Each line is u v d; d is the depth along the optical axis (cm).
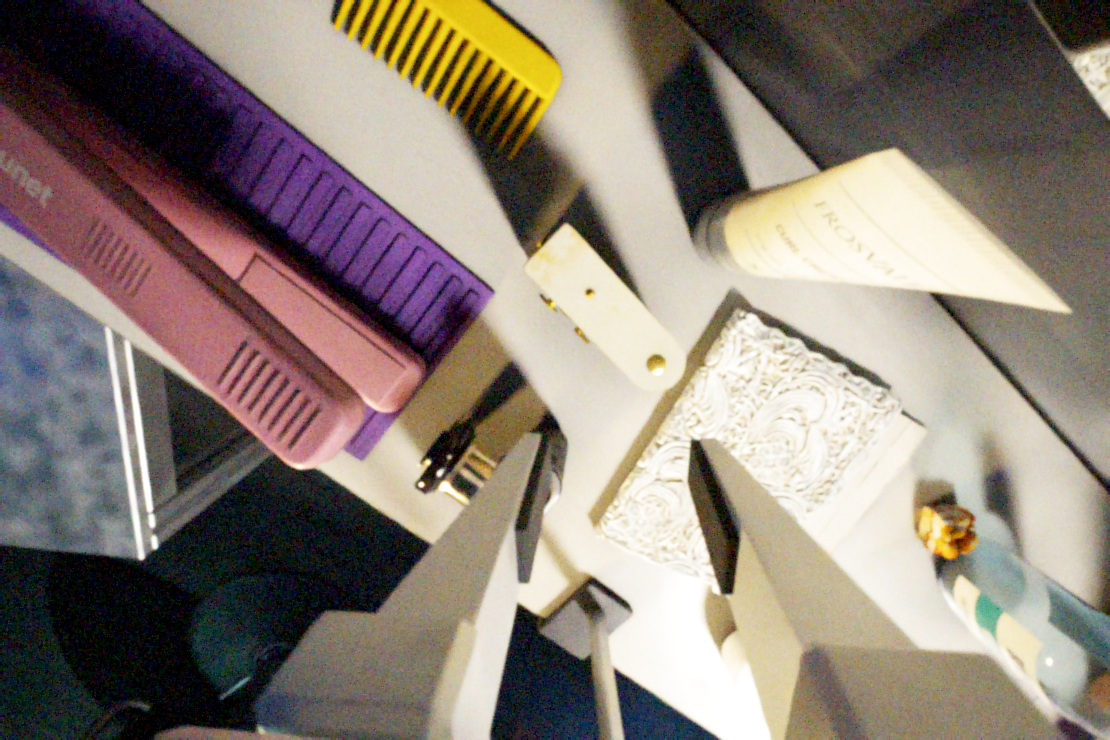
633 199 25.8
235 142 24.4
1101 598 34.8
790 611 5.1
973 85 15.0
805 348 27.7
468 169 25.2
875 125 19.8
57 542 43.9
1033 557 33.6
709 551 7.8
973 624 31.7
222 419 121.0
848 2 15.9
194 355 18.9
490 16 22.5
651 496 30.4
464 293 26.9
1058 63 12.6
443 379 28.8
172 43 23.0
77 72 23.2
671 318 27.9
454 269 26.5
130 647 142.1
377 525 131.4
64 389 39.3
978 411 30.0
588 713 154.7
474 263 26.7
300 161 24.6
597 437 30.2
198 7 22.8
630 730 157.4
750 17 20.0
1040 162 15.5
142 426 42.8
